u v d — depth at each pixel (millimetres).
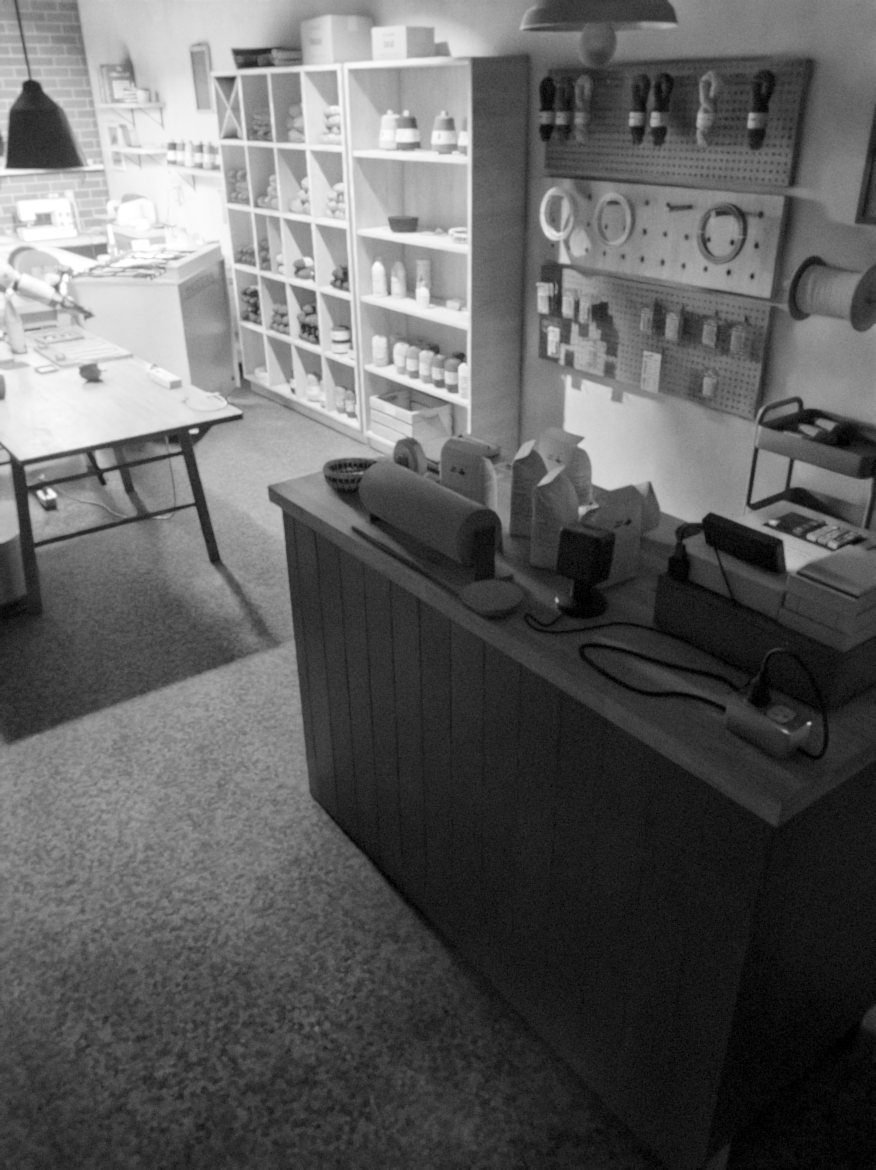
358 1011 1990
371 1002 2009
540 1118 1776
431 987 2040
